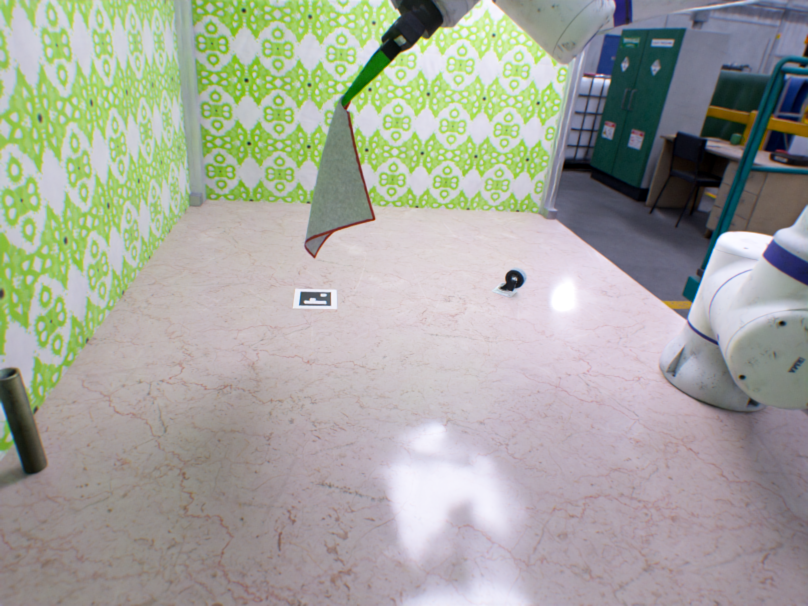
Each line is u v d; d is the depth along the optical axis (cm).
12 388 59.1
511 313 117.2
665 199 536.2
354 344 99.6
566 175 645.4
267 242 143.7
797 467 78.2
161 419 76.0
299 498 65.3
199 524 60.5
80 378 82.9
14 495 61.6
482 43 164.8
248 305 109.9
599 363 101.0
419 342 102.3
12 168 68.2
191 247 135.8
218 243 140.0
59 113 80.7
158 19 130.5
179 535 58.9
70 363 85.7
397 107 169.9
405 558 58.9
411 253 145.6
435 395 87.2
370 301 116.6
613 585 57.9
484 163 183.0
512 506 67.0
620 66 578.2
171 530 59.4
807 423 88.7
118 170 105.9
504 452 76.1
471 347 102.3
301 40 156.7
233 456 70.7
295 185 176.6
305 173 175.3
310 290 118.9
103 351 90.2
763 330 67.9
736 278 81.3
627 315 121.5
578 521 65.7
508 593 56.0
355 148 73.2
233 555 57.3
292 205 176.6
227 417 77.7
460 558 59.5
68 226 84.5
